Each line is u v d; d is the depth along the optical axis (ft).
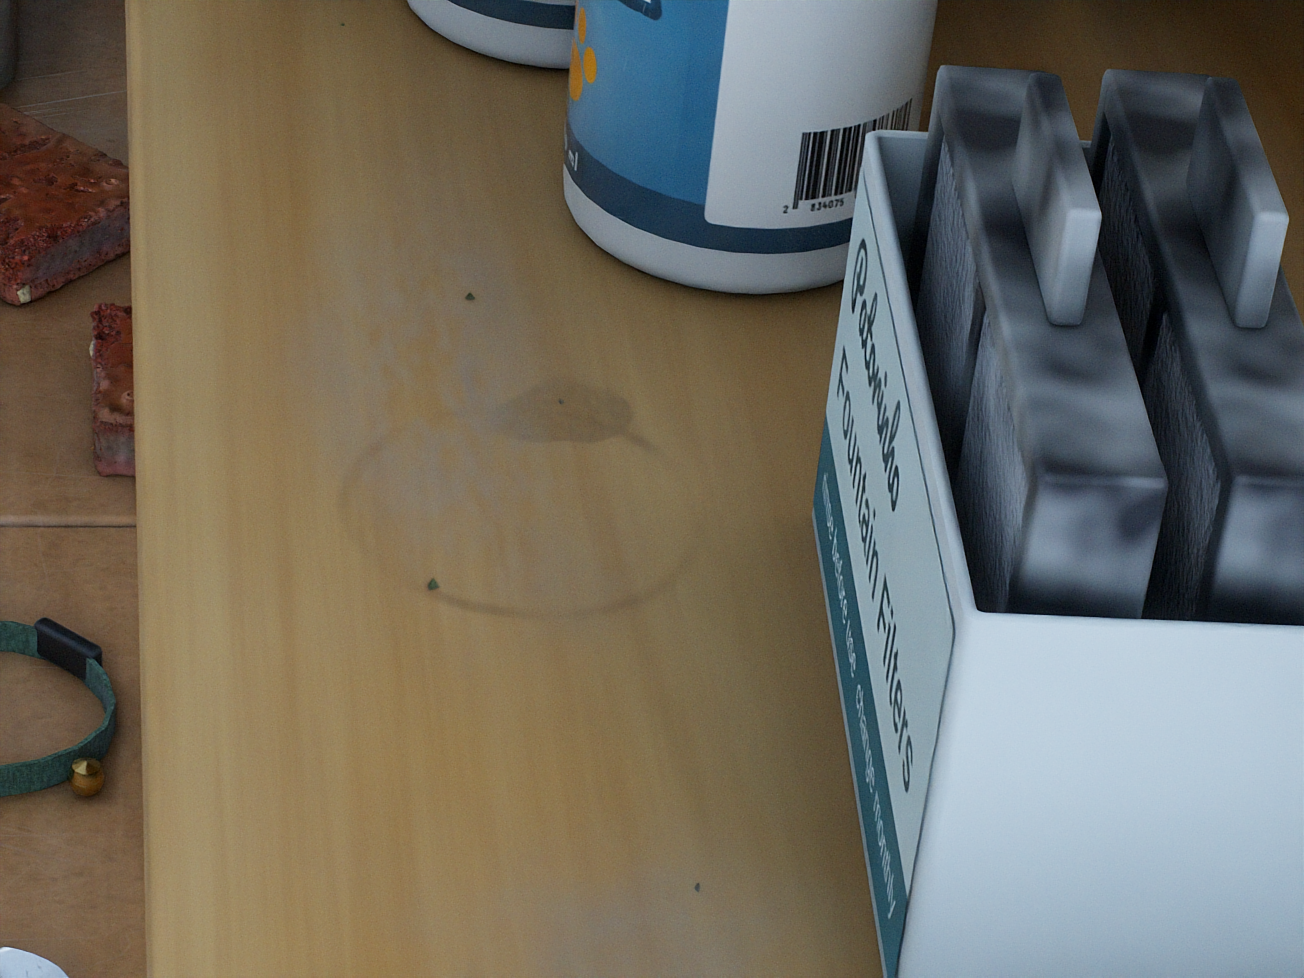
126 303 4.148
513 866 1.458
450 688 1.547
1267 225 1.344
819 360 1.782
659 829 1.485
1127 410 1.318
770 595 1.622
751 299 1.821
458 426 1.707
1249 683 1.308
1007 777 1.326
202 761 1.493
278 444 1.681
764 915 1.448
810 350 1.788
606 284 1.820
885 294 1.484
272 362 1.736
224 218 1.838
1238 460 1.298
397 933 1.420
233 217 1.839
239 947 1.405
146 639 1.561
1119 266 1.497
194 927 1.412
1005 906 1.361
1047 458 1.288
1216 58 2.078
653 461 1.698
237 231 1.829
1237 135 1.389
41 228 4.135
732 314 1.808
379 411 1.711
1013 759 1.322
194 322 1.758
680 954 1.425
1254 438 1.311
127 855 3.387
